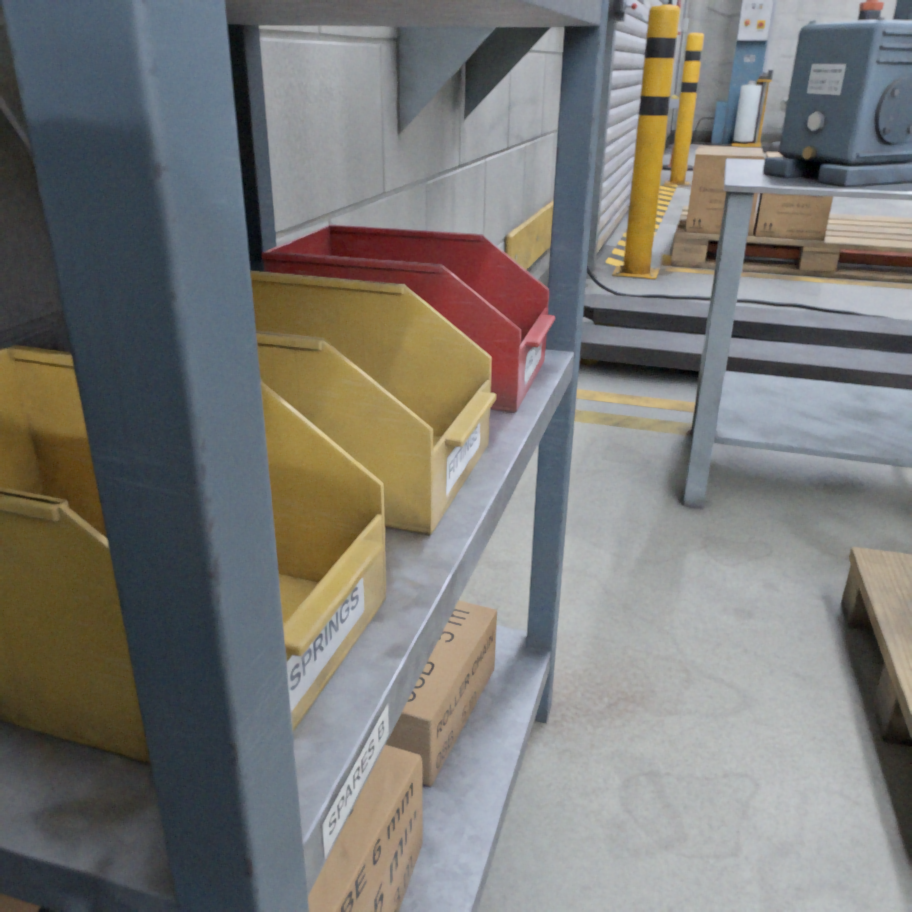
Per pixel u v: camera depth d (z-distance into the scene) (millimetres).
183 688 252
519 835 950
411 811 687
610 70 3203
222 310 214
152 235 191
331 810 350
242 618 248
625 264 3484
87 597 331
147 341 203
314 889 575
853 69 1336
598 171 3365
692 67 5807
